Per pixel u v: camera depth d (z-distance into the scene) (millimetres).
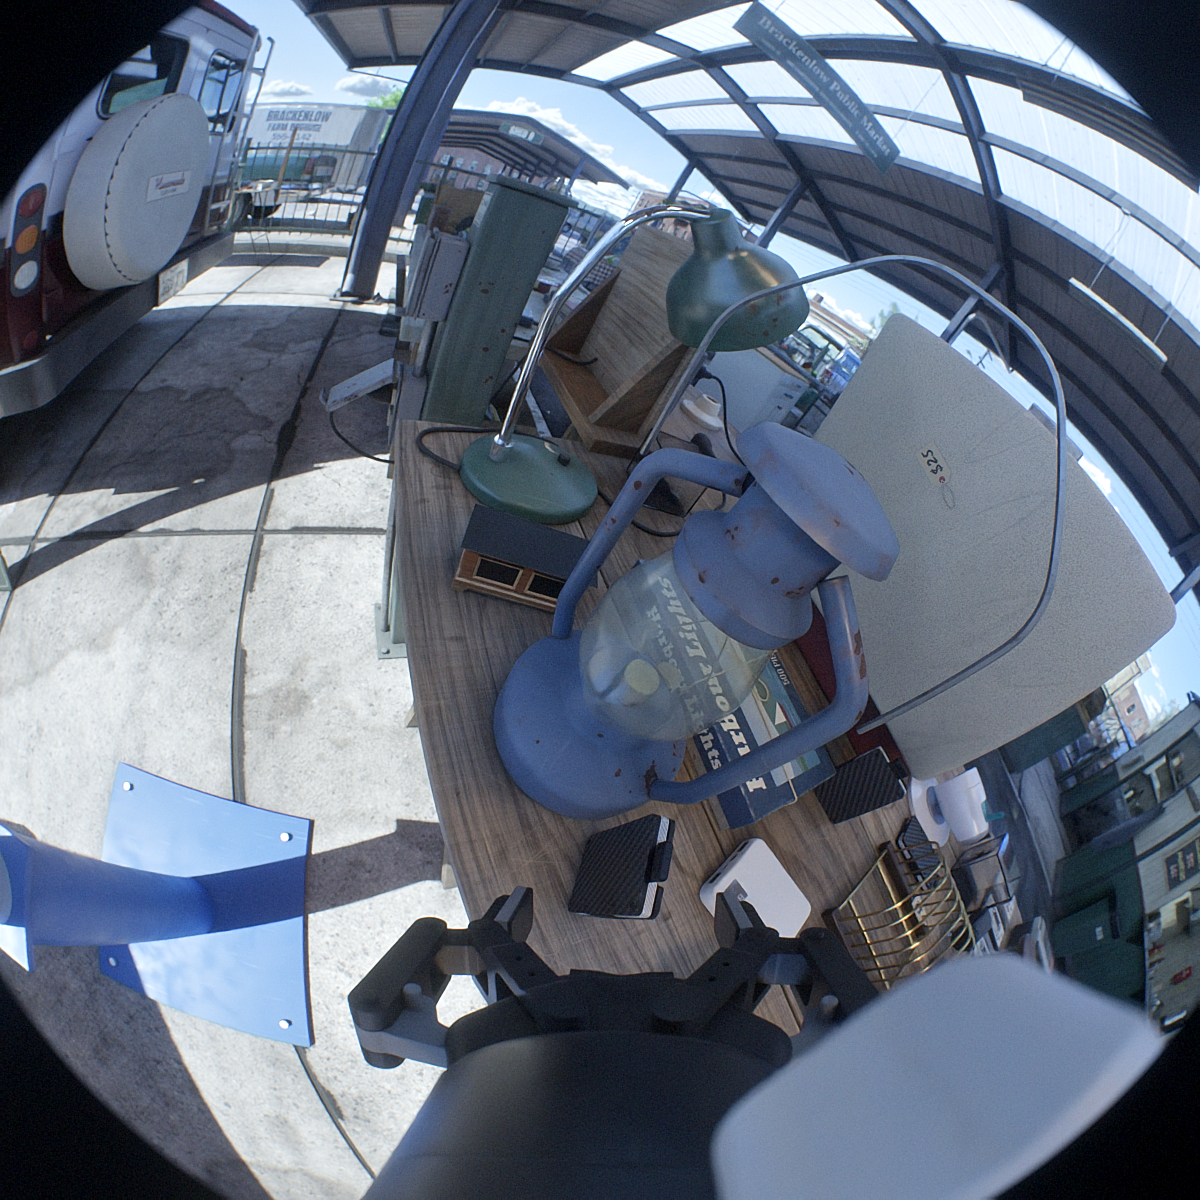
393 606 923
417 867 733
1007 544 221
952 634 271
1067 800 2721
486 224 374
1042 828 2185
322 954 509
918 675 302
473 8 688
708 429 807
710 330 162
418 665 276
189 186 466
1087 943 975
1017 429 196
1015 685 219
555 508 423
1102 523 148
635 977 90
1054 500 180
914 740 305
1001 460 214
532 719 241
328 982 473
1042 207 1705
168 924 263
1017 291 3609
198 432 1071
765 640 155
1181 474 2015
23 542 433
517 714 243
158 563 769
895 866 323
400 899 670
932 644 289
